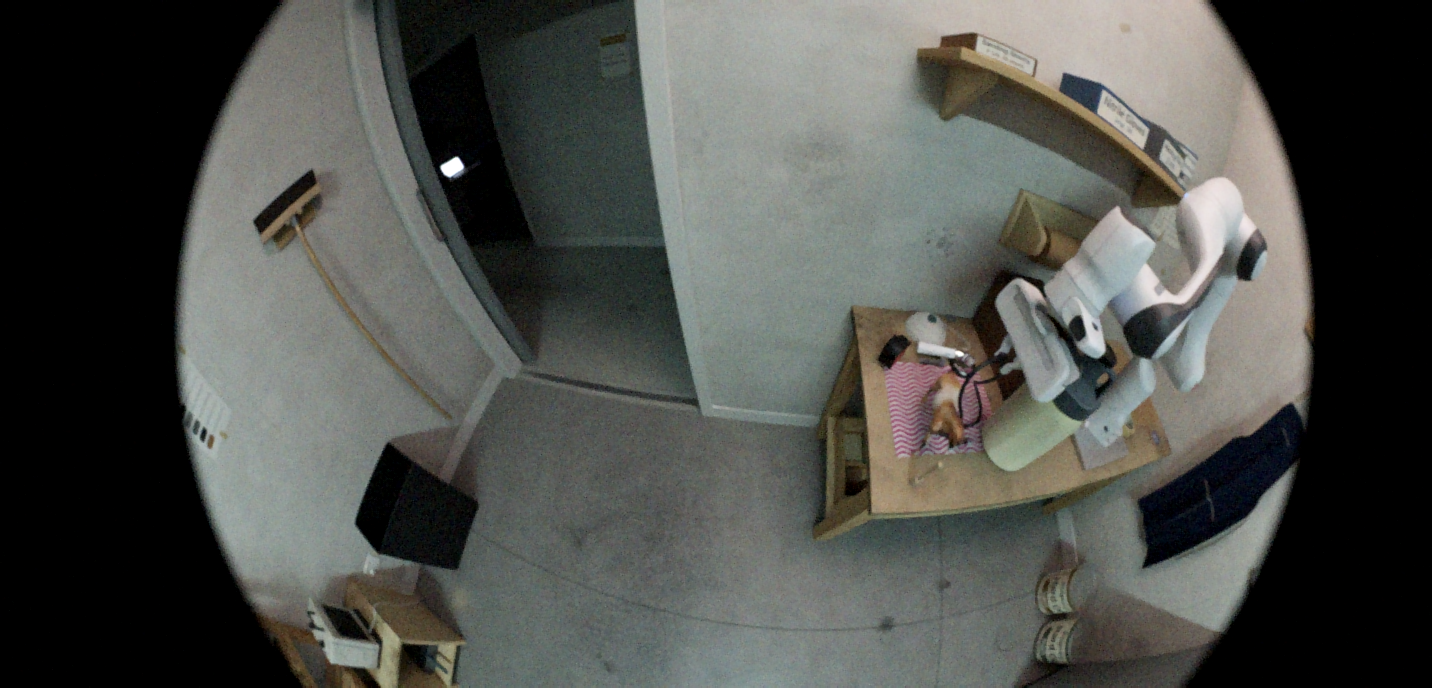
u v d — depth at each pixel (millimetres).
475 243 2803
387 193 674
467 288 1170
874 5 337
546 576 882
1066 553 748
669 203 695
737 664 712
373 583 408
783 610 864
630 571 953
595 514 1103
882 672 636
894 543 1012
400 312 853
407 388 895
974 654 591
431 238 907
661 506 1152
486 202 3522
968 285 746
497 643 604
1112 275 207
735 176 643
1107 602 367
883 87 454
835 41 406
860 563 972
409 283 889
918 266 737
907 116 484
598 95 1592
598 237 2452
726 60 460
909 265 740
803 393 1226
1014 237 571
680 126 569
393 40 307
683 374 1617
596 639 733
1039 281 644
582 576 911
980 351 733
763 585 936
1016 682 407
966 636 663
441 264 990
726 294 901
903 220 655
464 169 2839
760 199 677
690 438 1373
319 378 432
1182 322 136
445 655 422
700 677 668
